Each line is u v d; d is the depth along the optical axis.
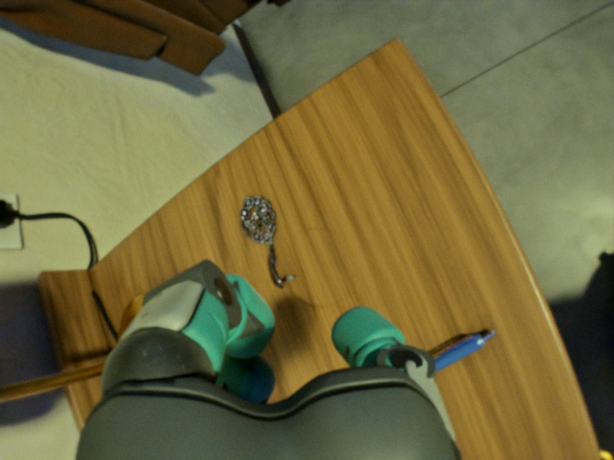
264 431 0.056
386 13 1.255
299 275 0.283
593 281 0.925
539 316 0.202
